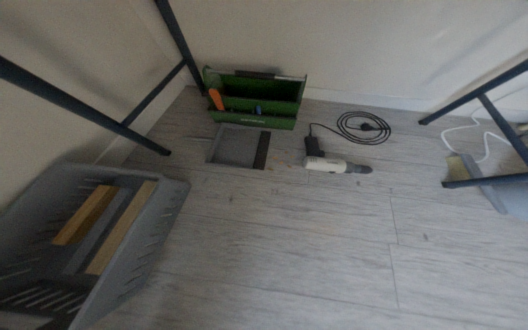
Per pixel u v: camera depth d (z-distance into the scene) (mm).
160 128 646
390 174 570
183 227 457
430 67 542
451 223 487
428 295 395
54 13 340
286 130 662
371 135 663
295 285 396
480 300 393
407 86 632
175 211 454
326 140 641
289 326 358
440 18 410
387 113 737
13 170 334
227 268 410
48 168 385
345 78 635
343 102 763
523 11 376
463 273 421
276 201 505
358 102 749
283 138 639
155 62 607
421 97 677
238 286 392
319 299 384
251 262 418
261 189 524
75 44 382
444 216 498
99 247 422
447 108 589
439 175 574
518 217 494
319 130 668
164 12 414
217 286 391
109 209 457
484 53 476
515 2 363
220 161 571
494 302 392
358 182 549
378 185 546
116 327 348
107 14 429
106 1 421
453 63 518
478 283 411
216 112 585
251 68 651
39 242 373
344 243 449
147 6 477
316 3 415
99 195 457
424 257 437
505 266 433
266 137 635
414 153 622
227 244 438
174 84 714
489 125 717
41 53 335
